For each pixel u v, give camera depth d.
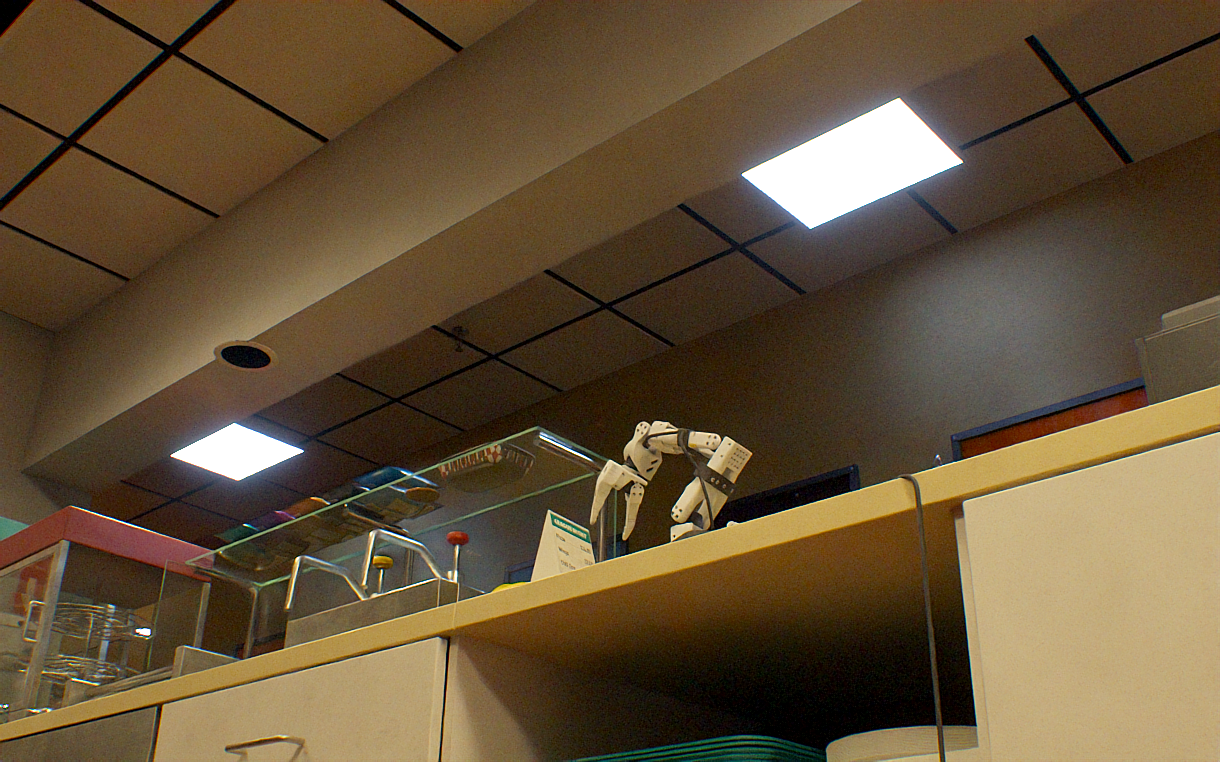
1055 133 3.607
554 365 4.984
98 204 4.039
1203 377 1.156
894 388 4.038
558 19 3.084
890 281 4.210
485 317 4.655
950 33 2.424
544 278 4.401
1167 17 3.163
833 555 1.400
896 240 4.135
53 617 3.118
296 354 3.687
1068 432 1.181
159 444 4.302
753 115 2.669
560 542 1.762
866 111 2.645
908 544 1.364
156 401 3.995
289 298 3.531
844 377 4.198
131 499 6.416
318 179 3.686
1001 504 1.202
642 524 4.597
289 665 1.944
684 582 1.496
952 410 3.855
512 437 2.622
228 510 6.517
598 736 1.870
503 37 3.239
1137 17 3.168
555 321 4.671
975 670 1.179
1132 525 1.103
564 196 2.951
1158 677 1.038
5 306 4.648
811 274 4.337
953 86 3.441
